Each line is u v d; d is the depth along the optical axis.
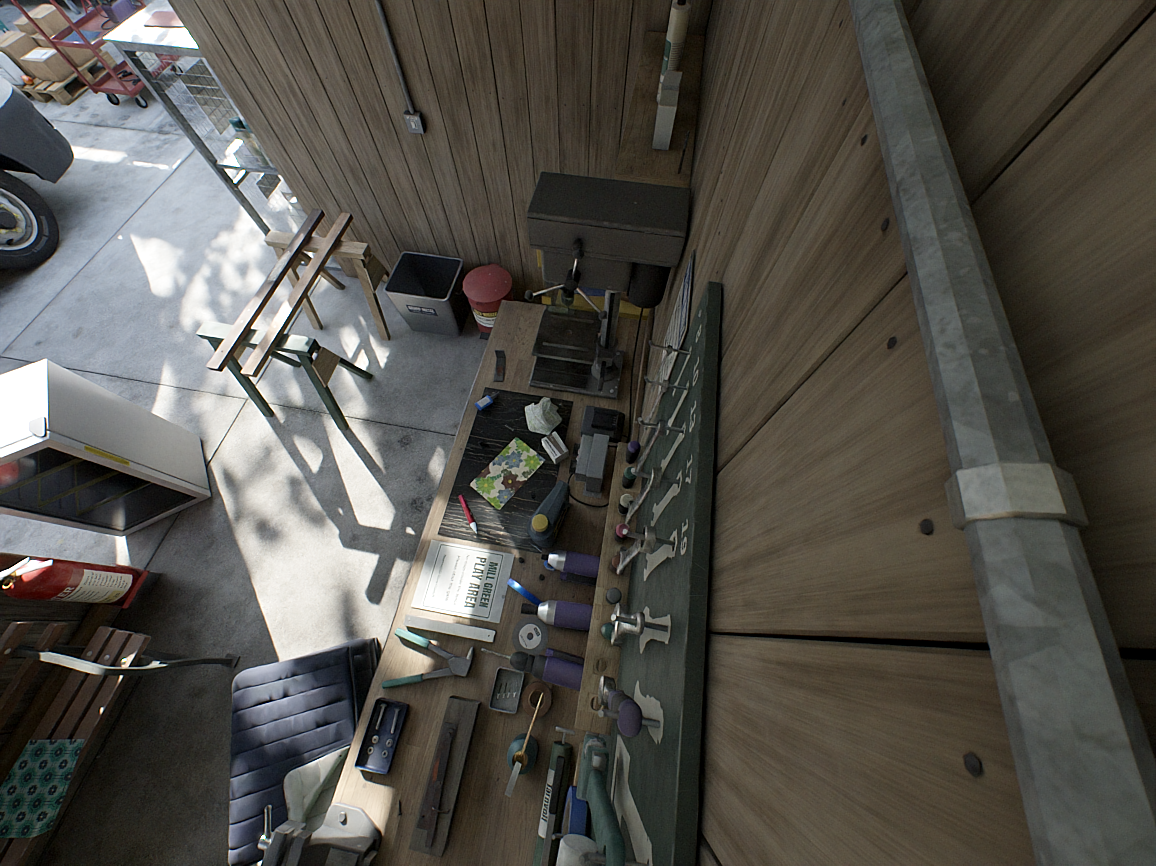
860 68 0.260
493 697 1.255
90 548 2.332
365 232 2.762
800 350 0.280
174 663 1.813
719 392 0.476
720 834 0.278
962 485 0.110
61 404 1.816
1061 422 0.111
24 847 1.465
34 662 1.607
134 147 3.937
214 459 2.561
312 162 2.364
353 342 2.943
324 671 1.768
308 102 2.064
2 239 3.039
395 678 1.280
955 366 0.122
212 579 2.259
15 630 1.555
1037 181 0.130
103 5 3.842
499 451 1.603
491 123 1.993
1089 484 0.103
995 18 0.158
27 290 3.163
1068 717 0.082
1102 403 0.103
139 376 2.825
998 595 0.098
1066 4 0.130
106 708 1.647
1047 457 0.105
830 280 0.255
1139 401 0.096
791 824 0.201
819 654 0.202
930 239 0.143
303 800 1.588
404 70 1.859
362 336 2.966
